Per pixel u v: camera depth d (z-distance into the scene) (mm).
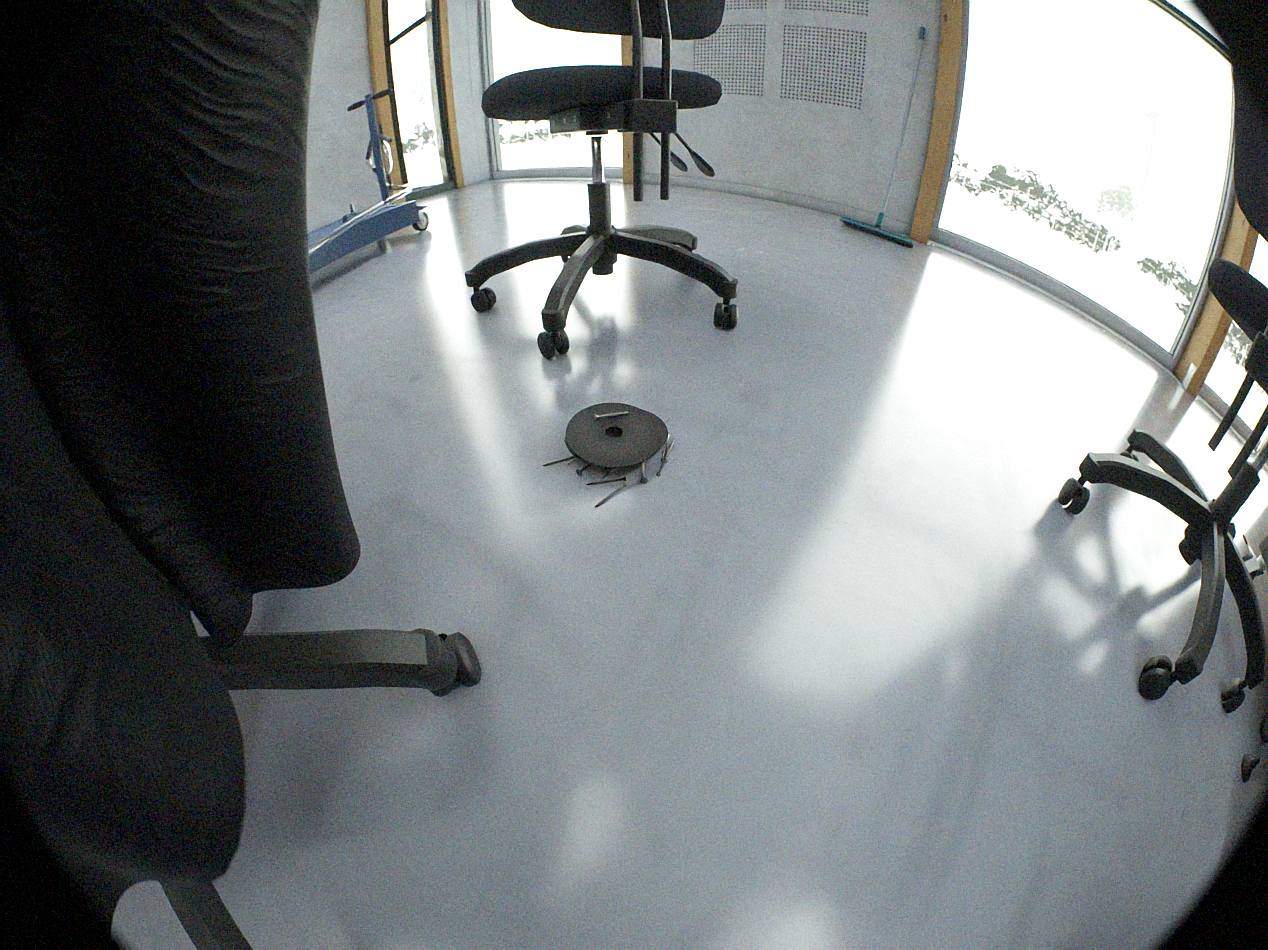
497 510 476
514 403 631
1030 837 160
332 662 211
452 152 3101
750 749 286
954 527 443
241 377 99
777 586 402
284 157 79
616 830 239
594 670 342
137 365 75
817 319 872
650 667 344
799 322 854
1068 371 811
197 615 103
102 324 55
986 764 233
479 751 281
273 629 334
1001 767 226
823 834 224
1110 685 238
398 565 414
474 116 3037
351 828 207
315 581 170
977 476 508
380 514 466
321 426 146
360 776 245
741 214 1778
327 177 2275
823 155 1877
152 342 70
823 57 1475
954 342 845
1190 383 890
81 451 53
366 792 235
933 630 348
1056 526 426
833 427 588
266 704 270
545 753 285
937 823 207
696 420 597
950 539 430
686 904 192
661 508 480
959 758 246
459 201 2530
